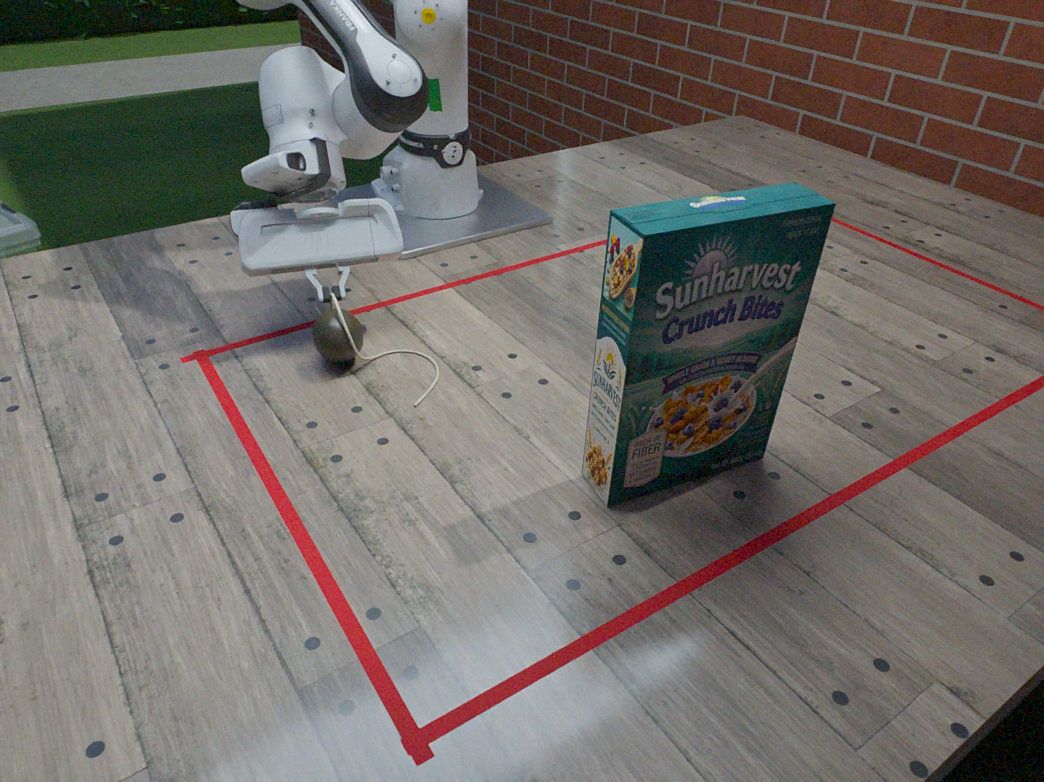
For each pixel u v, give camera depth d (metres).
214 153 3.805
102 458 0.811
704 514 0.774
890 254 1.304
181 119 4.236
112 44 5.648
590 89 2.715
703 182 1.558
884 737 0.584
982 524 0.777
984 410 0.940
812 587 0.702
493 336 1.041
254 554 0.710
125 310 1.062
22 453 0.813
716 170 1.620
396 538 0.733
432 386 0.934
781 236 0.671
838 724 0.592
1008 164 1.701
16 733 0.562
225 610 0.658
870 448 0.871
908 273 1.246
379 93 0.909
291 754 0.557
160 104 4.454
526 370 0.976
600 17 2.567
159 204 3.262
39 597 0.662
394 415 0.890
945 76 1.749
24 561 0.694
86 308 1.063
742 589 0.697
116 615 0.650
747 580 0.706
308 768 0.549
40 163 3.607
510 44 3.004
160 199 3.307
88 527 0.730
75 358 0.962
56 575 0.682
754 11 2.092
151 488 0.777
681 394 0.729
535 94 2.975
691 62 2.319
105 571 0.688
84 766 0.544
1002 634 0.666
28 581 0.676
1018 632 0.669
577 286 1.168
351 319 0.942
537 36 2.858
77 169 3.561
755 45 2.123
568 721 0.586
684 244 0.628
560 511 0.771
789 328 0.744
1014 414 0.935
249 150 3.860
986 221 1.441
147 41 5.769
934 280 1.229
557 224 1.358
